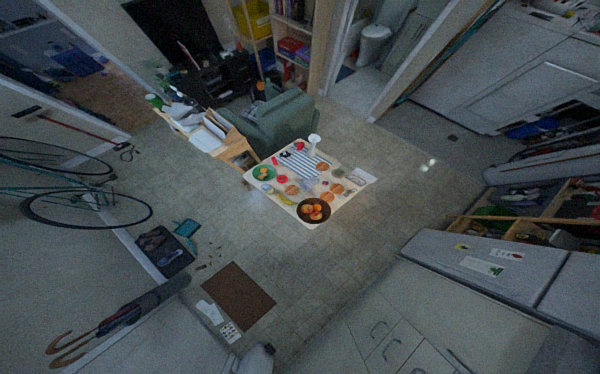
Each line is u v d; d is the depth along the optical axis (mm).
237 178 1585
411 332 763
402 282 1043
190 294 1245
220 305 1215
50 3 871
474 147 1719
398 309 903
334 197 767
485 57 1274
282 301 1231
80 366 665
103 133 1550
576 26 974
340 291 1255
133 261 1221
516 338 543
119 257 1176
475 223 1267
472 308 690
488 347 567
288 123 979
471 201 1511
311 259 1334
